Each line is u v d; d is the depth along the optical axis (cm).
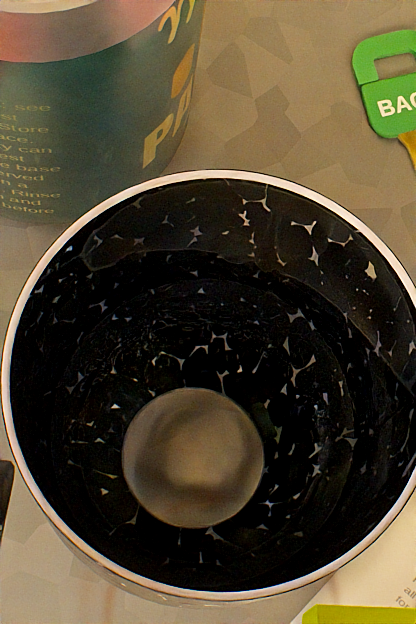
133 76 26.0
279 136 35.6
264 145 35.4
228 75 35.9
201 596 21.9
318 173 35.5
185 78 29.4
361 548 22.7
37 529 31.2
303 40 36.6
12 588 30.7
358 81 36.1
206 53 36.0
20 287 33.0
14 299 32.9
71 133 27.2
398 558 32.6
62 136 27.2
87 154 28.6
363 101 36.1
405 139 35.9
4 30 23.6
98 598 31.0
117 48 24.7
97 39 24.3
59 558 31.1
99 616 30.8
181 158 34.9
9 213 31.8
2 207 31.5
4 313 32.7
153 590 21.8
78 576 31.1
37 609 30.6
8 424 22.2
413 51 36.8
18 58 24.0
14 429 22.2
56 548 31.2
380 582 32.3
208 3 36.4
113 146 28.8
